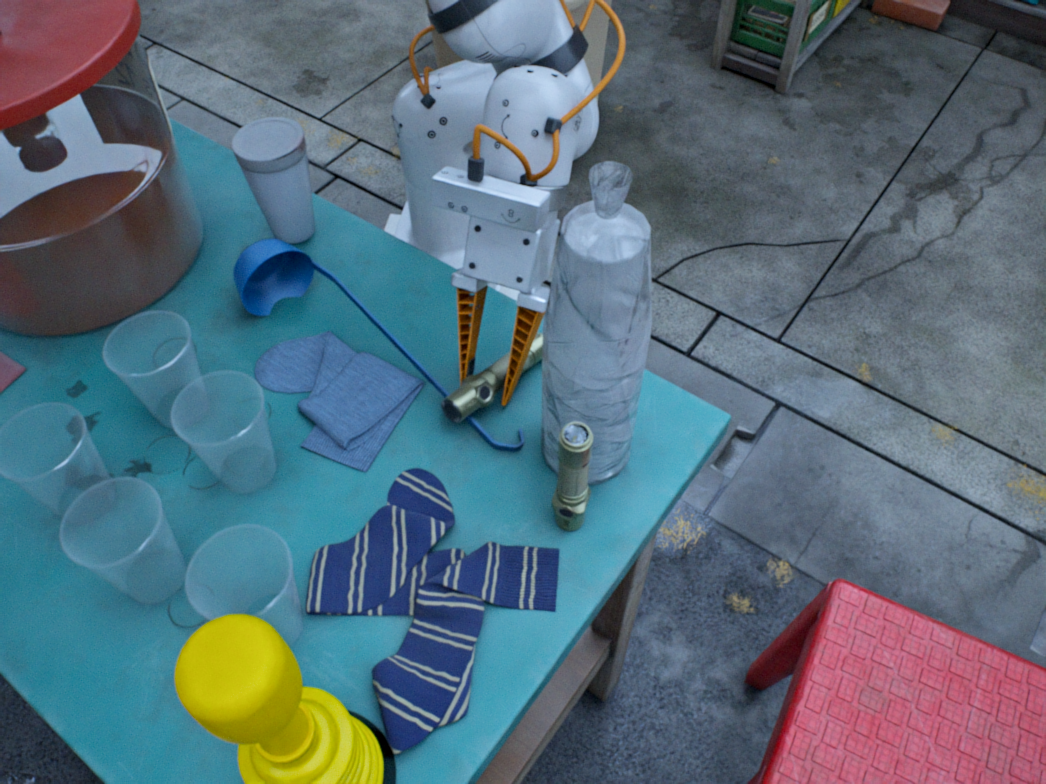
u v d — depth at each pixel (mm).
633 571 971
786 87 2344
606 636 1158
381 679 632
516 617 678
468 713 633
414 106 840
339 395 808
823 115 2300
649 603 1460
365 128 2299
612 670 1241
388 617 681
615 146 2229
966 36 2542
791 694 957
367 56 2518
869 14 2623
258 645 408
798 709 929
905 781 880
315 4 2715
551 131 646
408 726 613
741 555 1511
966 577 1474
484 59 666
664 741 1320
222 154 1050
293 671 424
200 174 1027
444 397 803
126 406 815
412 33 2592
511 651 662
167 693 646
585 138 708
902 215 2048
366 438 782
